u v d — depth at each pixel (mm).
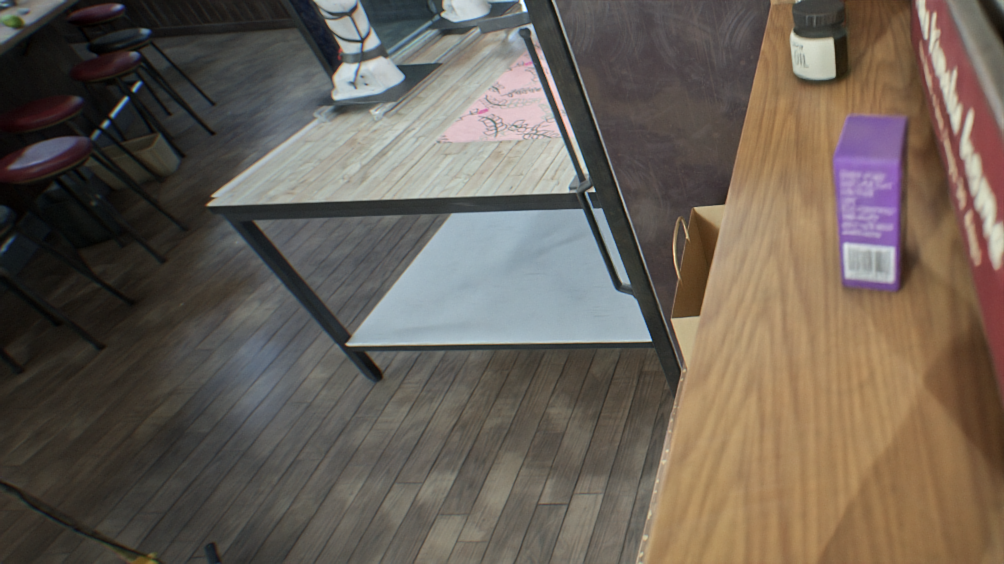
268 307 2562
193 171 3543
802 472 292
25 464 2041
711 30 885
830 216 445
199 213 3181
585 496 1798
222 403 2178
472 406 2083
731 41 894
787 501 281
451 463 1918
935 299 373
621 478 1834
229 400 2186
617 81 941
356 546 1735
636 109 971
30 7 3402
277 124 3950
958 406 313
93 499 1919
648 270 1201
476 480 1866
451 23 2586
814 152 515
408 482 1879
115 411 2188
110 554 1773
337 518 1805
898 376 331
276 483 1911
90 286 2770
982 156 308
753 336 361
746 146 531
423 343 2038
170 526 1826
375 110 1984
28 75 3446
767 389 331
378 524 1780
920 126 535
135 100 3478
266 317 2514
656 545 270
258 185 1738
